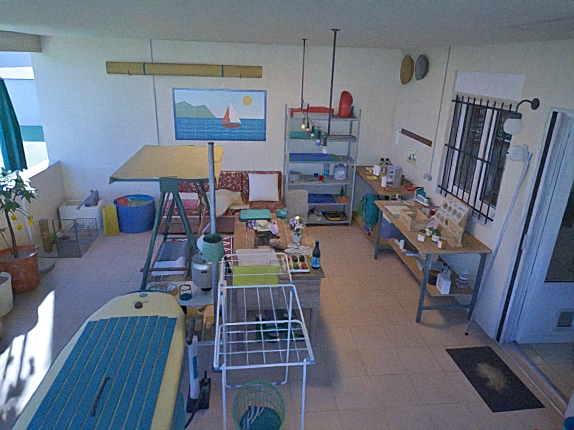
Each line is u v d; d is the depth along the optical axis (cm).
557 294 367.3
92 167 610.8
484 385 331.0
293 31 311.5
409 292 463.2
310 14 193.7
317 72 597.8
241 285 308.5
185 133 607.3
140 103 586.7
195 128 606.3
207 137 612.8
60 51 552.8
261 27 283.3
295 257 357.0
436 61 495.0
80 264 499.2
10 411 292.5
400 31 275.7
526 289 366.3
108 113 586.8
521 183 341.6
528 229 340.9
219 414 296.1
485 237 397.7
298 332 388.4
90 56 558.7
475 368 348.8
